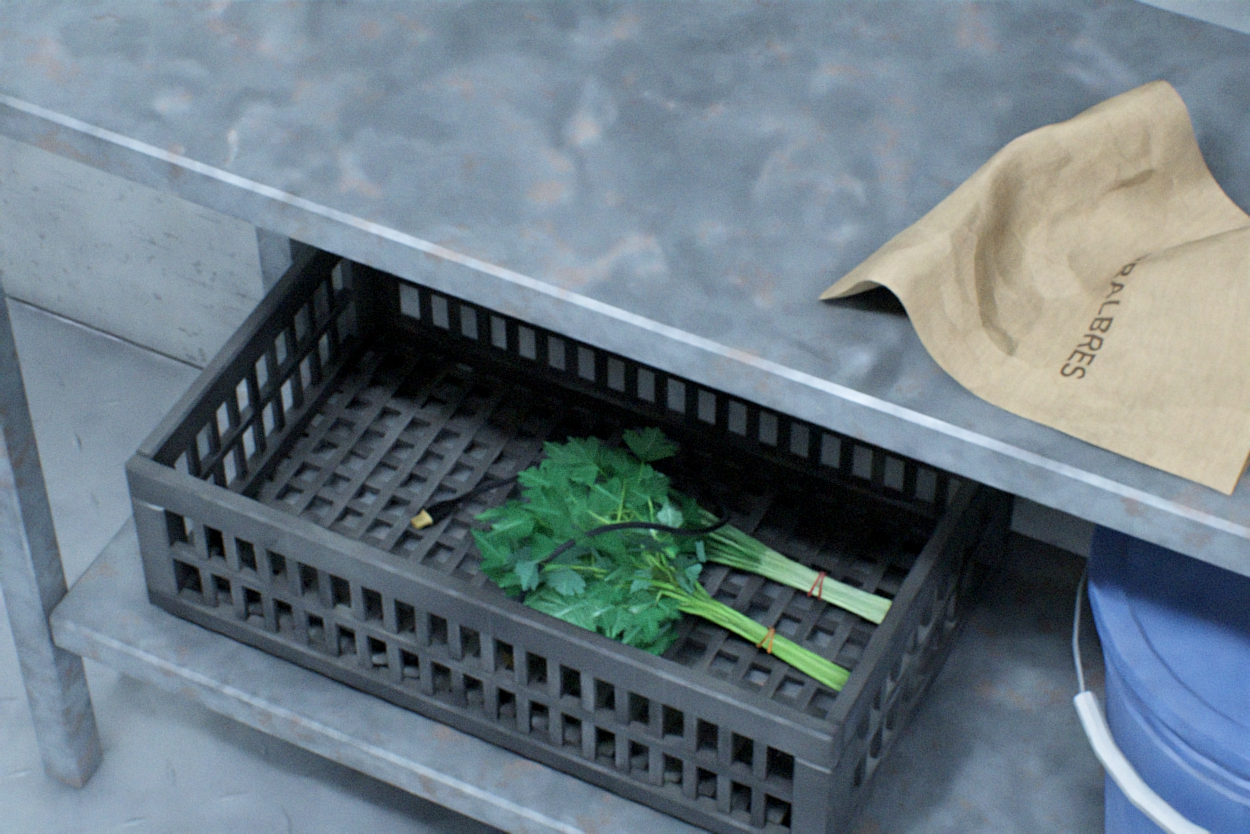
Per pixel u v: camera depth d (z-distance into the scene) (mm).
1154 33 1626
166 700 2113
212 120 1584
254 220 1567
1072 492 1421
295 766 2074
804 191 1544
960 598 1896
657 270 1505
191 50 1623
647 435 1882
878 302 1489
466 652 1893
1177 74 1603
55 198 2273
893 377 1454
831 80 1602
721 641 1897
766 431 2076
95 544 2211
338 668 1868
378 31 1632
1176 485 1406
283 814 2046
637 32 1630
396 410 2036
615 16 1639
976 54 1616
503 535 1870
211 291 2260
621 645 1731
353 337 2056
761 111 1586
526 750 1832
